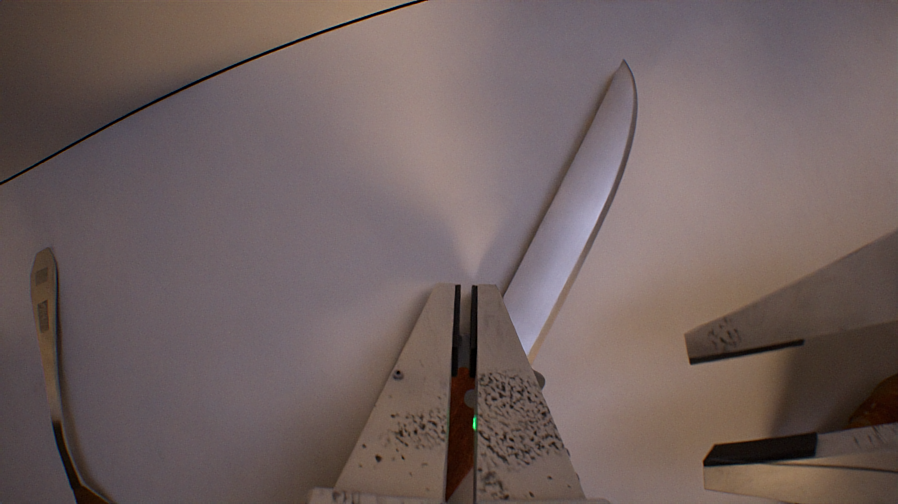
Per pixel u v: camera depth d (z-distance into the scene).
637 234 0.212
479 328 0.170
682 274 0.208
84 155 0.230
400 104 0.225
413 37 0.231
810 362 0.199
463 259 0.213
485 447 0.130
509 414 0.140
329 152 0.223
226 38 0.211
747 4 0.229
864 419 0.175
